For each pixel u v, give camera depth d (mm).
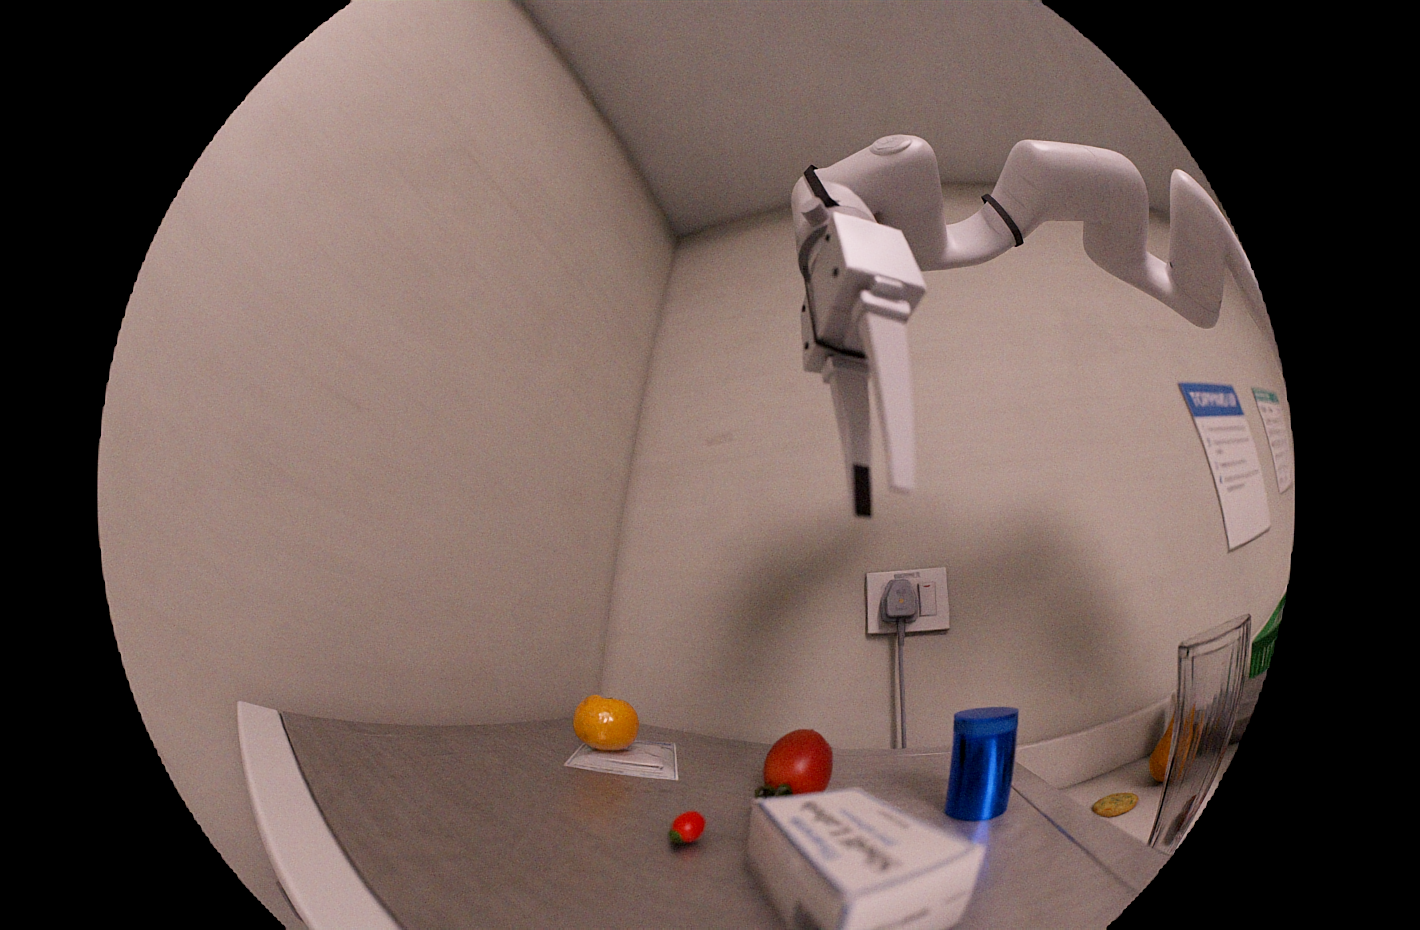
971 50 304
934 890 67
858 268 174
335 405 257
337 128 155
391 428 320
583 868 128
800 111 671
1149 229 362
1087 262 477
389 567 306
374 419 300
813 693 466
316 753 126
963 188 722
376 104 186
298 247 182
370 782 134
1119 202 112
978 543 446
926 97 520
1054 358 472
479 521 425
